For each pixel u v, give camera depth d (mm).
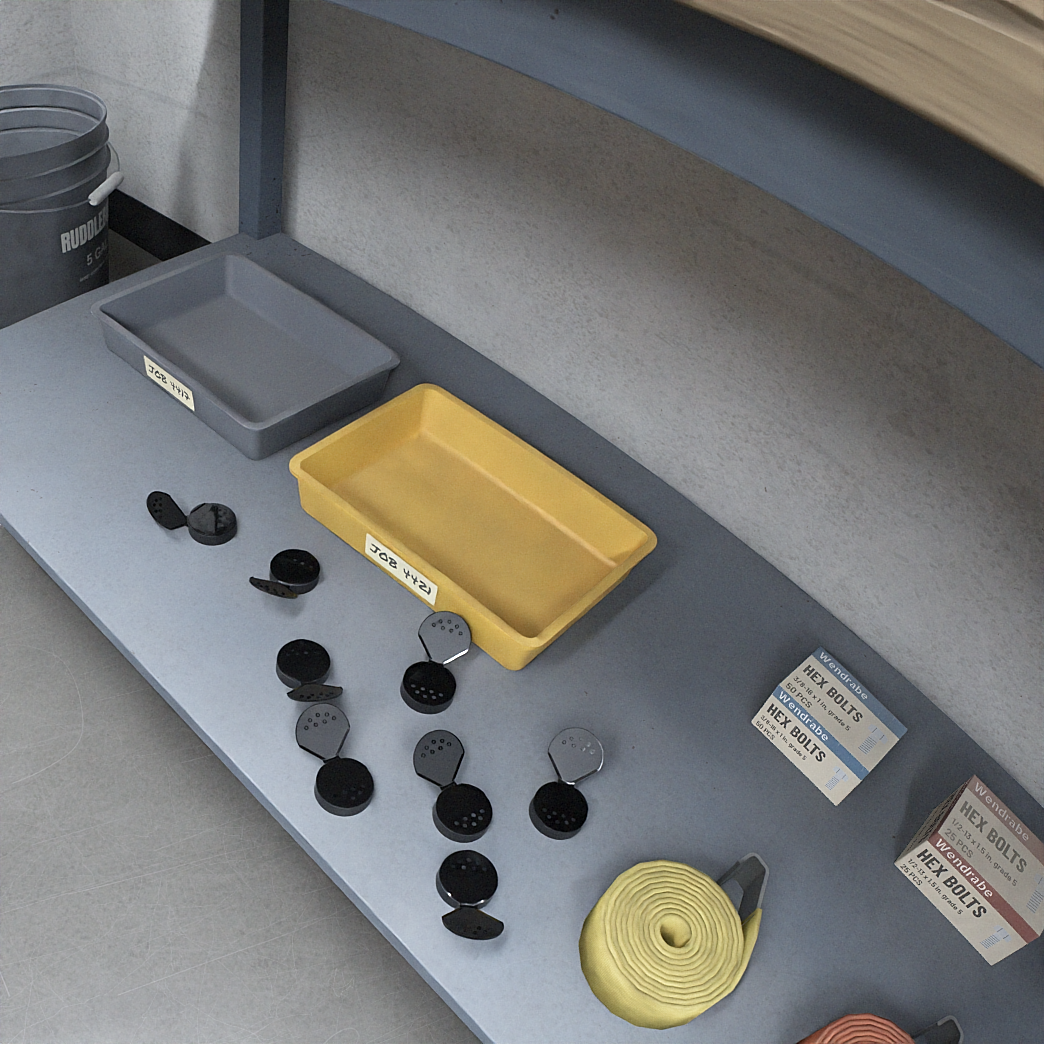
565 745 805
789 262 778
